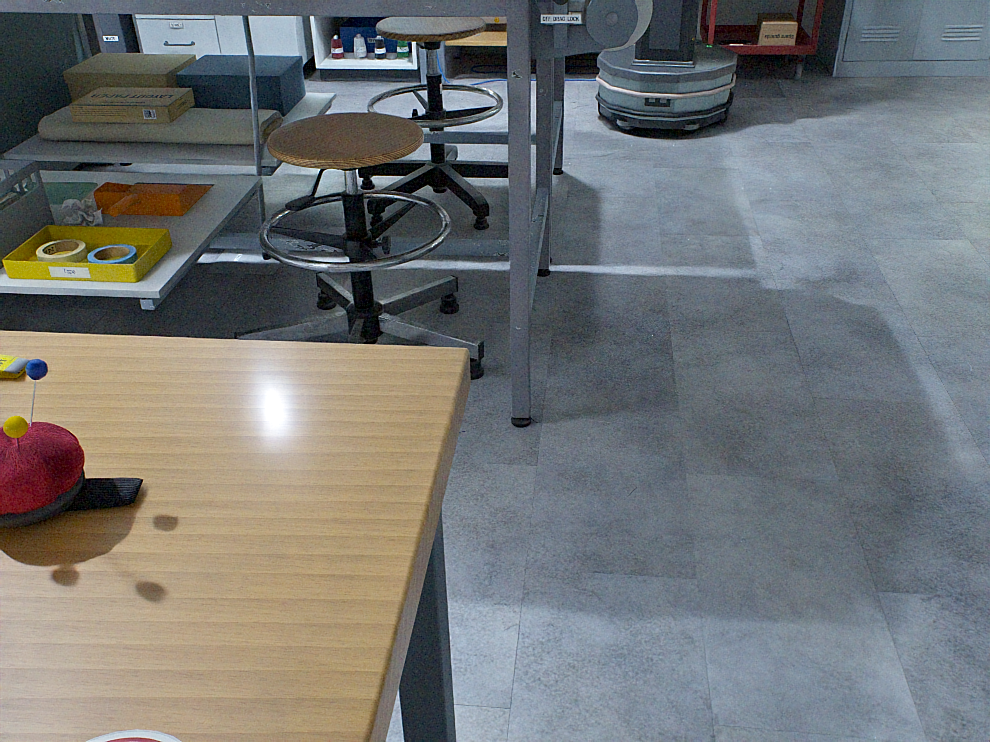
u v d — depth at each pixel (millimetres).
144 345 614
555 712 1444
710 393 2186
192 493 484
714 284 2660
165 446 519
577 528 1798
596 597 1645
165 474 498
